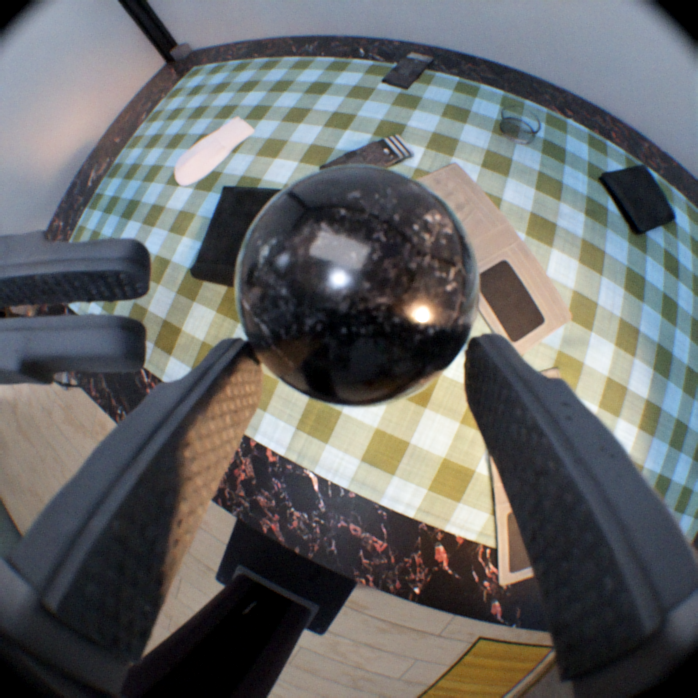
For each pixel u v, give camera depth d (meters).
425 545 0.273
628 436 0.245
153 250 0.381
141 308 0.370
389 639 0.886
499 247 0.299
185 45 0.467
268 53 0.427
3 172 0.297
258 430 0.318
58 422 1.316
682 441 0.223
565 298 0.281
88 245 0.068
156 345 0.356
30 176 0.372
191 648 0.406
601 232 0.281
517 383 0.065
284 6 0.346
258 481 0.311
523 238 0.298
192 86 0.448
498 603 0.245
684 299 0.244
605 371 0.262
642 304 0.260
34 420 1.378
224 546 1.054
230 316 0.342
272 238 0.069
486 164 0.317
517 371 0.069
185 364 0.344
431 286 0.066
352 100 0.364
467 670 0.786
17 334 0.053
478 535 0.264
